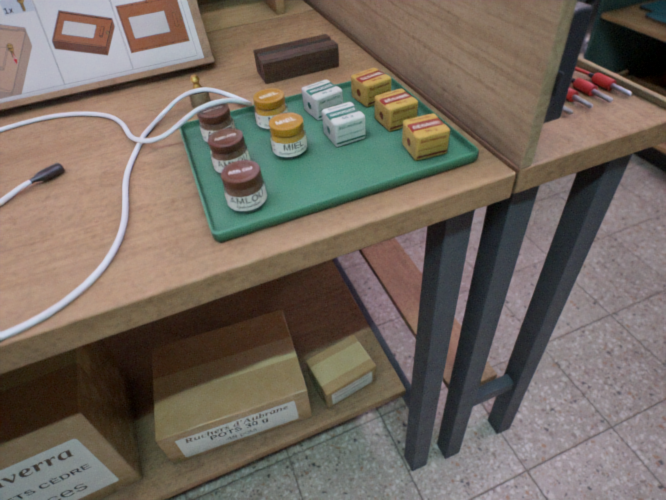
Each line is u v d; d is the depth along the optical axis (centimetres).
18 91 67.1
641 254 151.7
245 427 87.0
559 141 52.5
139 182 52.6
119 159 56.5
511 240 61.0
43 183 53.9
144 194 50.9
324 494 106.0
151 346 108.0
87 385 75.1
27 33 66.0
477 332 74.3
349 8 77.8
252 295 117.1
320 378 92.3
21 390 71.5
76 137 61.2
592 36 187.3
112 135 60.9
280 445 89.5
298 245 43.4
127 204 49.0
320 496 105.8
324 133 56.7
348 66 71.3
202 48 73.3
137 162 55.7
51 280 42.2
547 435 112.0
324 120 54.7
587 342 129.6
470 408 94.6
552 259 74.0
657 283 142.7
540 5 40.1
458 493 104.2
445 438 104.8
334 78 68.6
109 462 78.5
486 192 49.0
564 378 122.3
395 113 54.2
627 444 109.3
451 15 52.3
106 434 75.6
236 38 83.5
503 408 105.5
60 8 66.6
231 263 42.2
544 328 83.4
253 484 108.7
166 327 111.7
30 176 55.2
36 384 72.0
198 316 113.4
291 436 90.3
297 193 48.4
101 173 54.5
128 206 49.5
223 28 88.1
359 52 74.9
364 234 45.8
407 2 60.1
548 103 44.6
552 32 39.8
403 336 135.4
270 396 84.9
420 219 47.6
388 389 95.9
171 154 56.5
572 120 55.5
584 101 56.7
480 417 116.4
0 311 39.9
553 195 176.4
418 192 47.7
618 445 109.2
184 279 41.1
